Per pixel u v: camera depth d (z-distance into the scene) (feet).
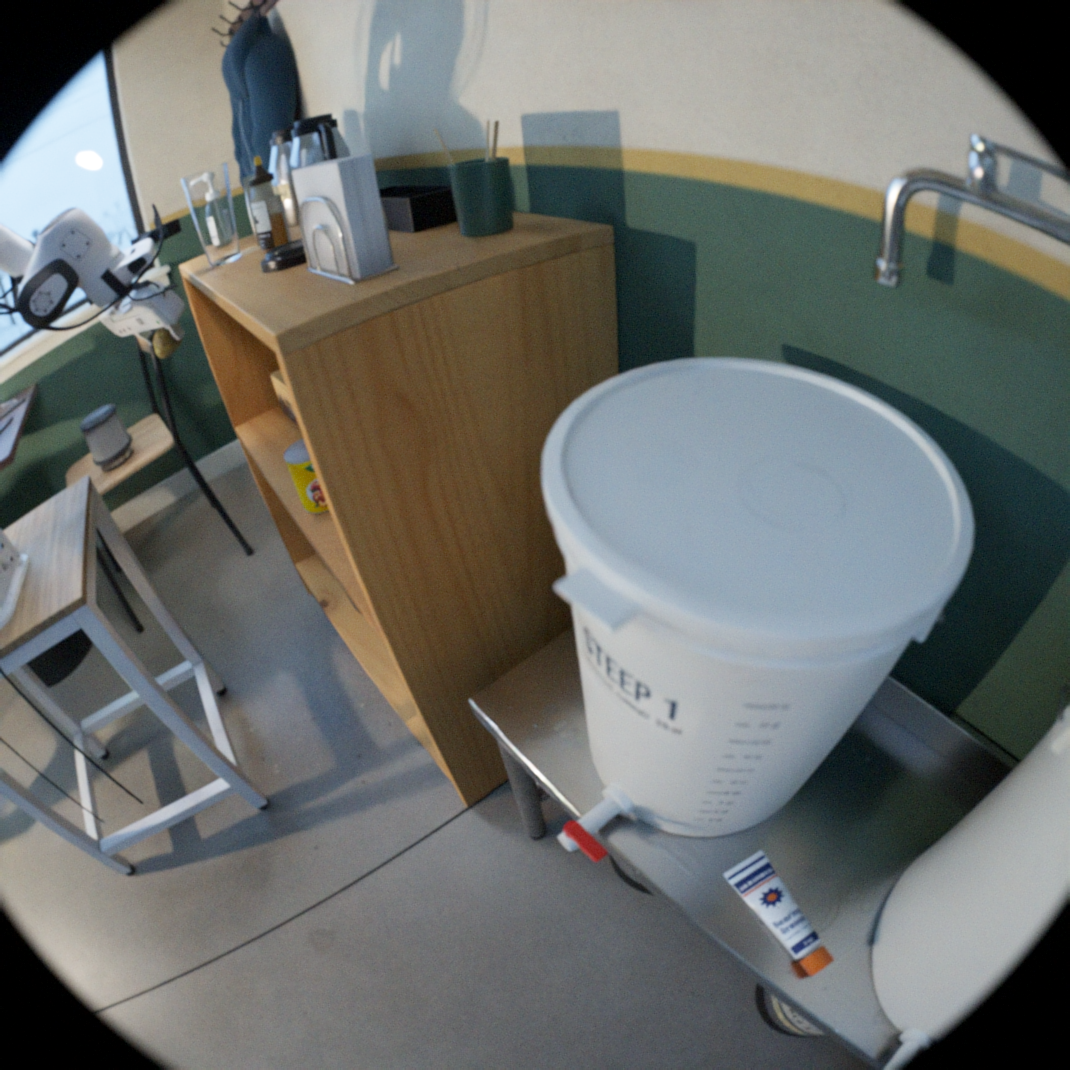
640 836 1.758
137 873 2.988
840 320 1.469
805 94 1.104
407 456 1.921
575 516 1.113
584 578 1.041
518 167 2.168
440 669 2.593
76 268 1.858
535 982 2.573
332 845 3.299
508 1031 2.334
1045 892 0.566
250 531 5.856
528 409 2.169
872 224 1.208
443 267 1.675
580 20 1.446
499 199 1.881
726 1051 2.067
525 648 2.956
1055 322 0.892
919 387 1.355
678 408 1.415
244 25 2.708
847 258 1.336
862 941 1.302
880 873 1.471
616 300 2.191
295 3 2.600
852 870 1.510
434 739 2.844
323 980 2.563
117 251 2.024
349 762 3.786
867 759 1.817
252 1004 2.365
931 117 0.866
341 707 4.145
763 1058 1.975
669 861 1.674
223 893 2.969
